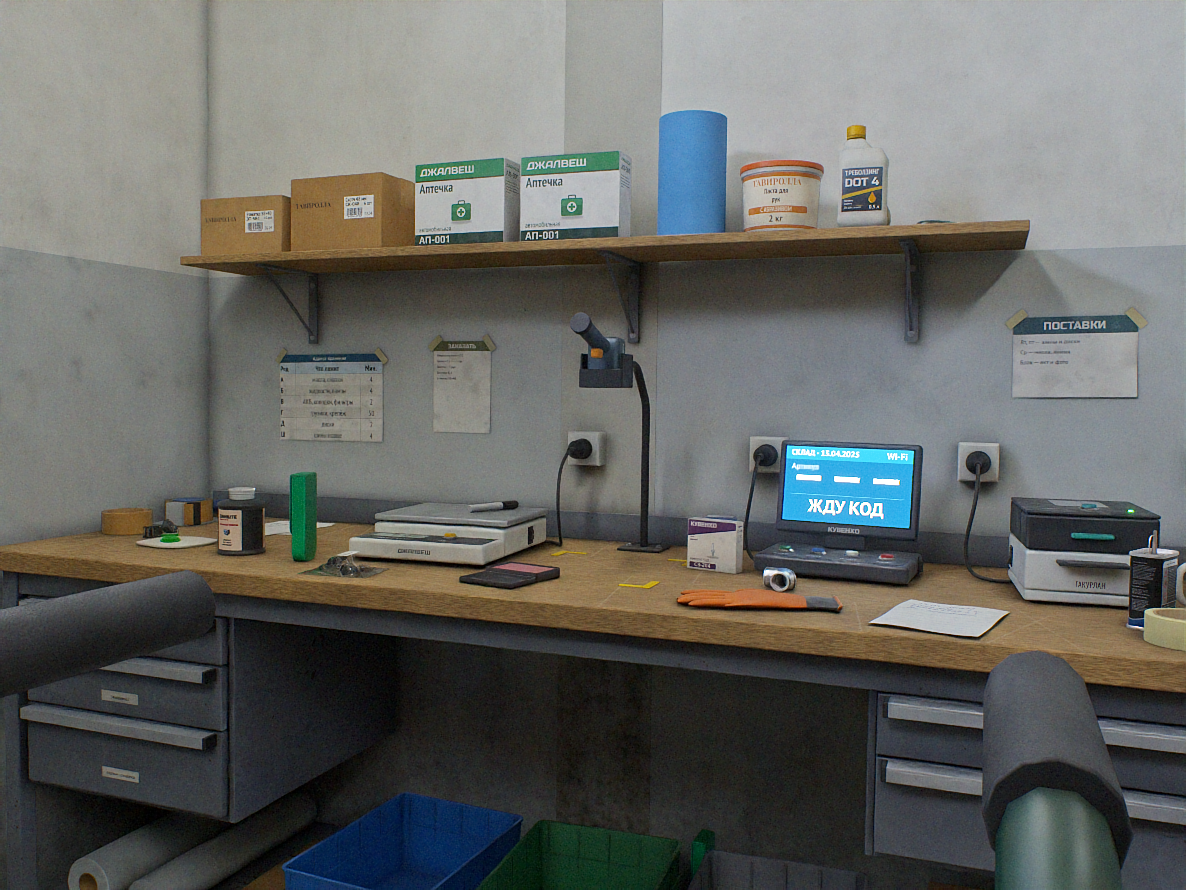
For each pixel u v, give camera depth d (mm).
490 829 2192
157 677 1910
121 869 2103
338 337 2492
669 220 1960
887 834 1443
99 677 1961
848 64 2037
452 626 1683
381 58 2418
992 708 289
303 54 2495
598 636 1591
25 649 356
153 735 1880
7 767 2056
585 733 2299
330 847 2046
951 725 1407
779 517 1954
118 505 2374
